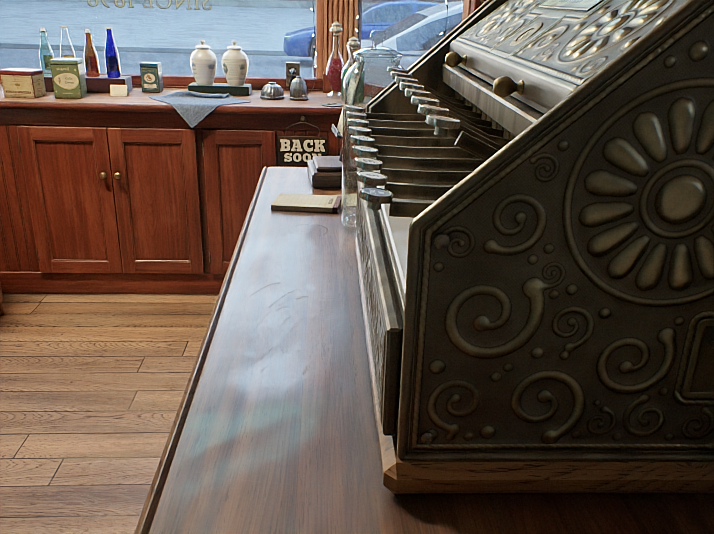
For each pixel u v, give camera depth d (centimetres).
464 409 51.1
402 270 55.7
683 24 41.4
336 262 97.9
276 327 78.6
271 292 87.6
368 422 61.6
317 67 360.5
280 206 120.2
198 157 323.5
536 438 52.3
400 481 51.3
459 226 45.6
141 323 317.3
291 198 124.2
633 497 53.3
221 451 57.3
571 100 42.5
